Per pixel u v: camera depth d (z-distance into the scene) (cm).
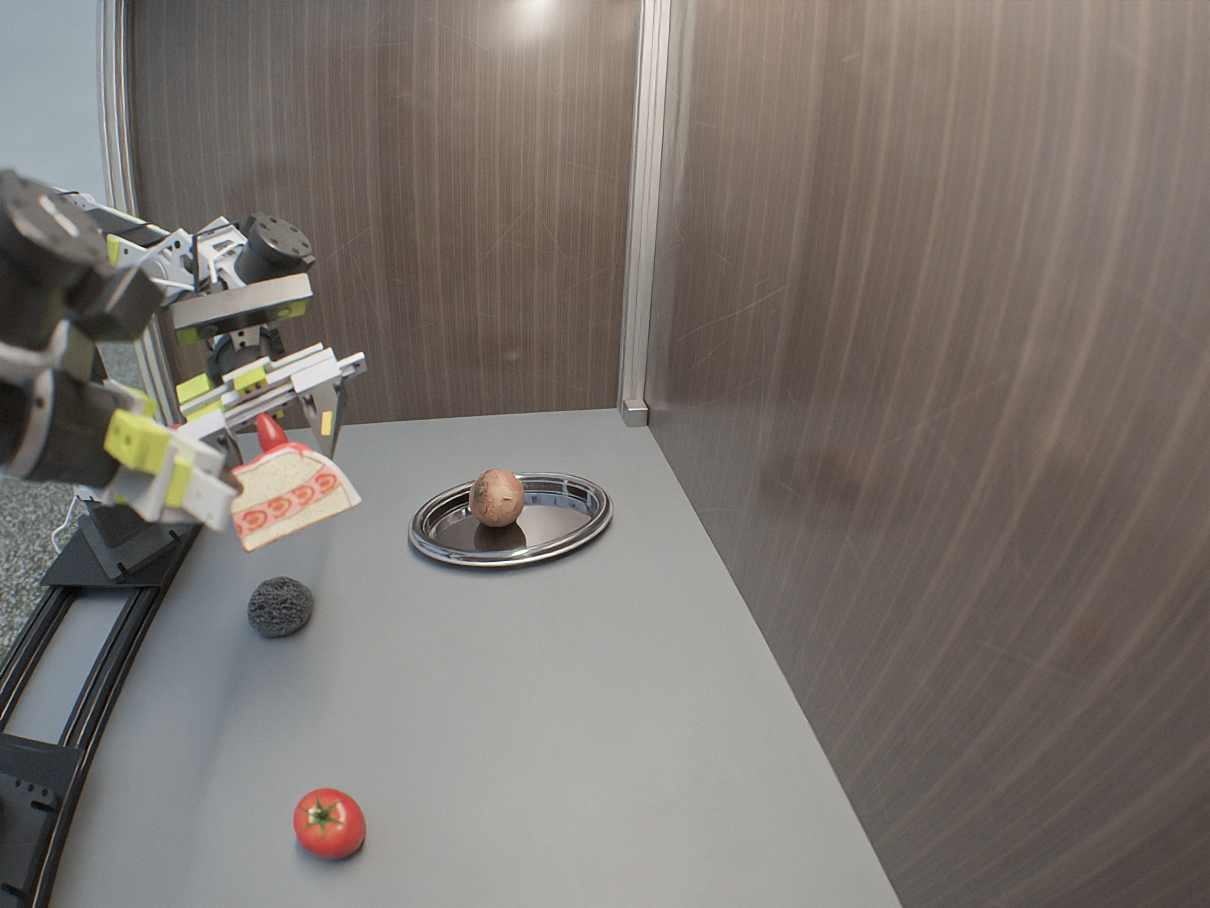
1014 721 23.8
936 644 31.0
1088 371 19.7
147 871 26.6
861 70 31.8
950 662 29.6
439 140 73.3
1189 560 14.5
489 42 66.8
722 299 62.2
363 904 30.0
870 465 38.1
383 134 70.7
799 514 48.9
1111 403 18.5
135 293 18.9
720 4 50.6
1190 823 11.6
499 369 95.0
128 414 20.8
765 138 47.3
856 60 32.0
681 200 71.7
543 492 78.4
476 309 88.7
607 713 48.1
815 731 45.9
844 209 37.5
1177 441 15.1
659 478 83.6
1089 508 20.0
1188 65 10.4
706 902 32.5
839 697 42.2
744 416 59.2
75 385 19.3
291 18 57.1
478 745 44.1
